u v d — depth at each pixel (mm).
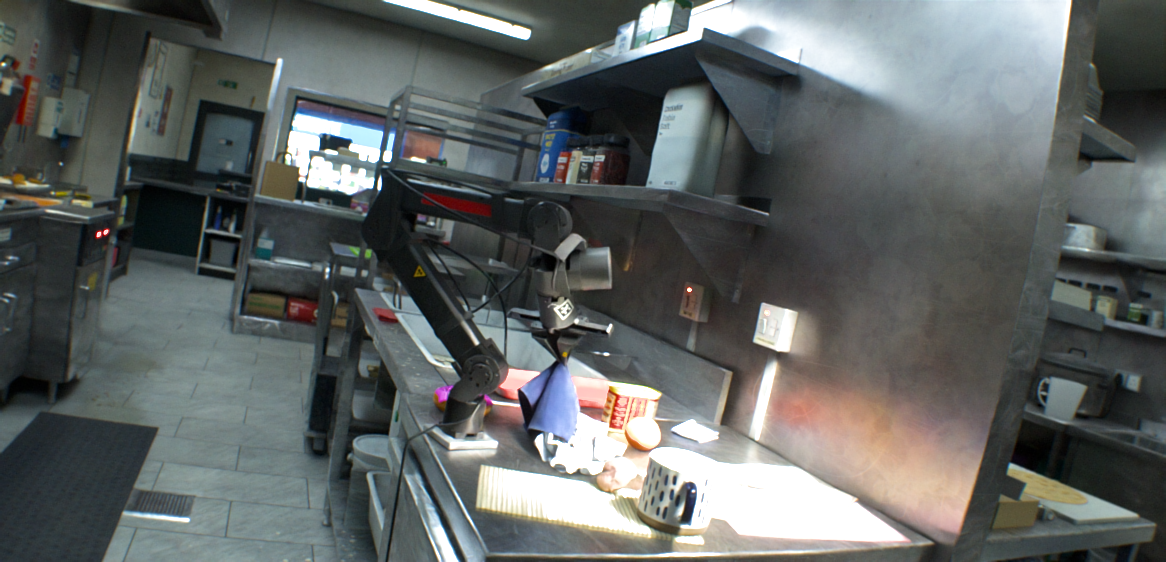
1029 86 1001
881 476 1162
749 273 1616
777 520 999
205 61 9936
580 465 1045
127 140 5086
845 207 1360
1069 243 3308
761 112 1618
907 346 1163
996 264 1022
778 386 1458
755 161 1662
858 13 1394
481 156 4084
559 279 1045
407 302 2533
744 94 1596
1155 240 3108
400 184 1056
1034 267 974
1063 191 982
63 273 2866
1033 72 996
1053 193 972
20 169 3681
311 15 5474
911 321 1164
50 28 4130
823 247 1402
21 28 3686
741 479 1092
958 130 1125
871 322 1250
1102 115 3454
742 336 1601
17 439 2481
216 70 10015
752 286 1598
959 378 1053
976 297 1048
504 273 2800
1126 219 3267
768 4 1702
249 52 5341
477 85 6056
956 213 1109
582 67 2077
